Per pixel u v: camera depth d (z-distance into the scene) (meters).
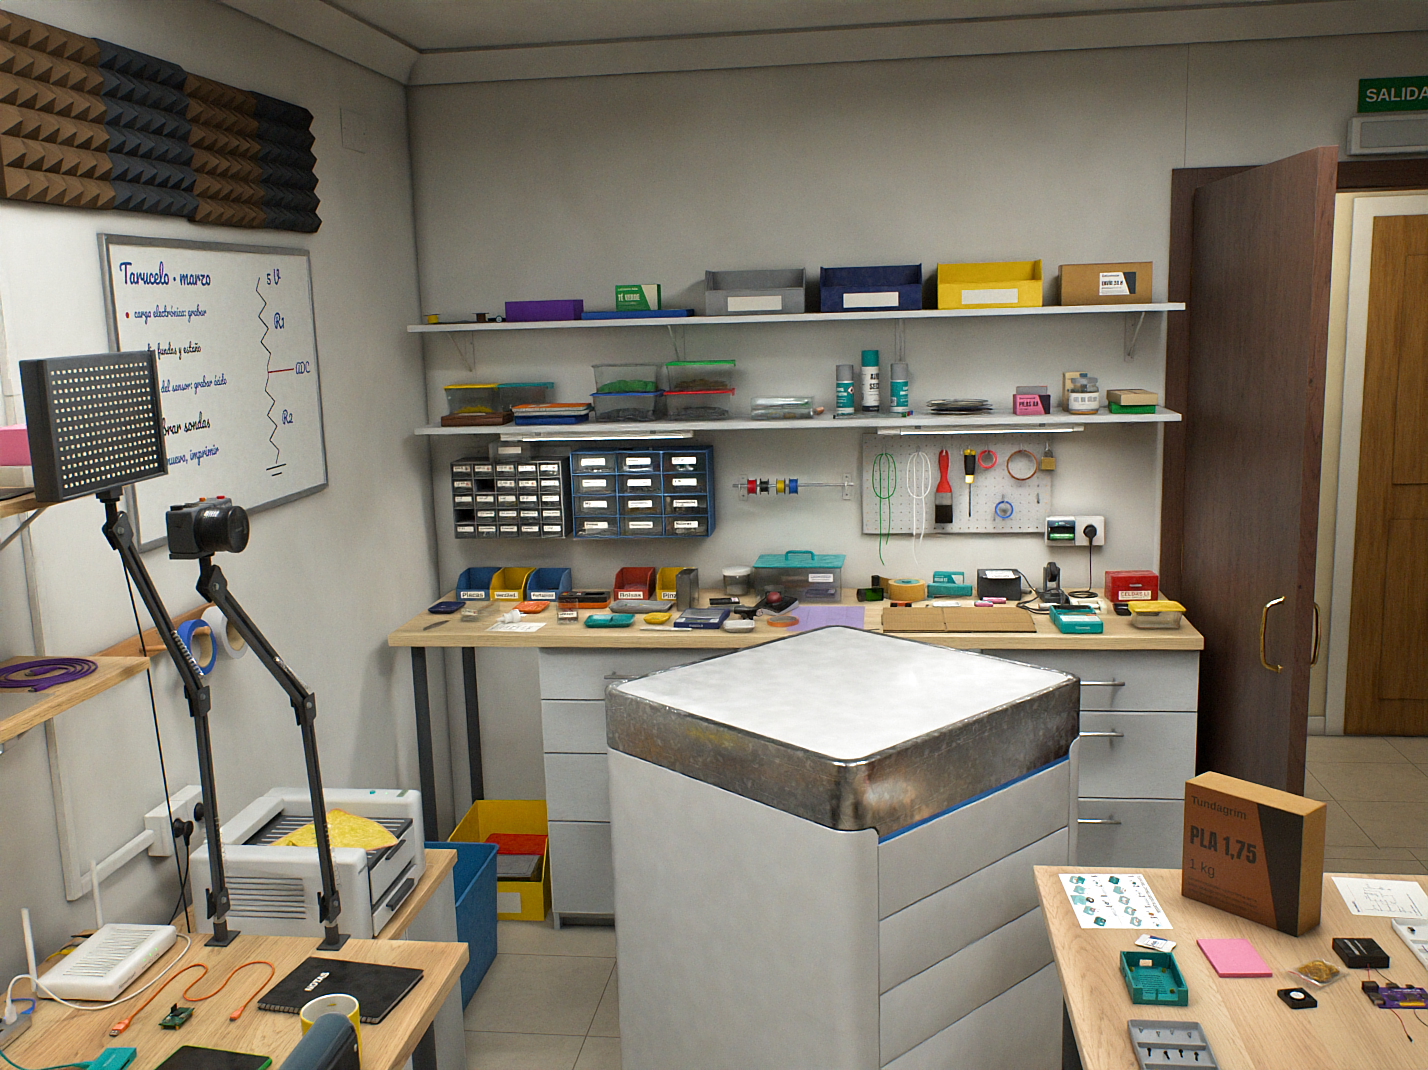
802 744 2.388
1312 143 3.726
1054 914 2.250
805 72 3.868
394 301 3.920
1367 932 2.155
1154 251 3.832
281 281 3.162
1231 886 2.224
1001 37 3.752
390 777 3.864
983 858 2.566
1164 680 3.485
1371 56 3.666
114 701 2.479
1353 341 5.037
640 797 2.722
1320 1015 1.915
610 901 3.807
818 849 2.351
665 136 3.953
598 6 3.415
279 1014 2.025
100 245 2.434
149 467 2.045
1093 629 3.484
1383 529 5.141
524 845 4.173
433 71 3.980
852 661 2.921
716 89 3.909
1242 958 2.068
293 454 3.221
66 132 2.293
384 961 2.180
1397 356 5.021
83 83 2.343
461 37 3.752
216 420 2.849
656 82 3.928
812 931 2.393
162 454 2.076
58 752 2.284
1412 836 4.332
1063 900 2.301
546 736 3.741
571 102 3.971
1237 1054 1.824
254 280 3.026
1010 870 2.635
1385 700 5.258
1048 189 3.839
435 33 3.687
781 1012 2.489
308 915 2.449
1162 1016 1.925
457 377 4.170
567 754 3.742
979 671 2.814
